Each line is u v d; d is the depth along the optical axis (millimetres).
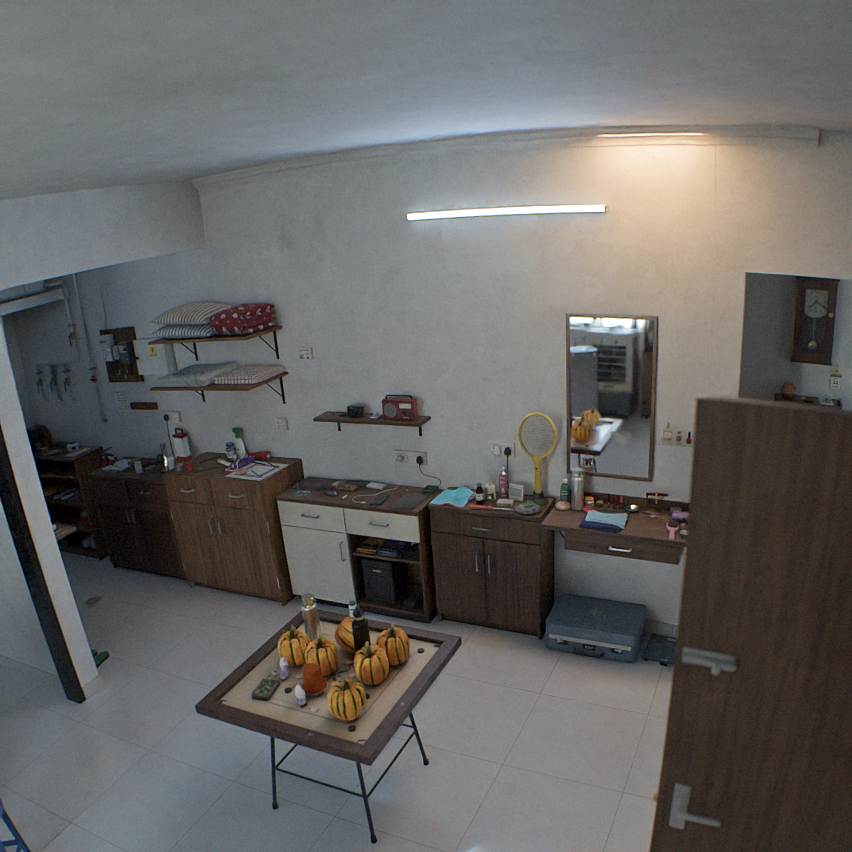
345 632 3191
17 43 911
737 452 1422
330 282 4296
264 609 5022
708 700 1703
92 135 1958
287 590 5053
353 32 1269
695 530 1537
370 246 4084
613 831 3070
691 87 2017
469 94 2166
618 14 1199
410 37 1353
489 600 4464
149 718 3990
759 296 4293
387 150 3718
